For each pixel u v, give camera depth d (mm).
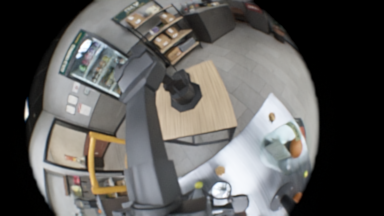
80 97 1328
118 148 2413
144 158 71
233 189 189
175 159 1331
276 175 114
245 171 187
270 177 127
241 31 1002
